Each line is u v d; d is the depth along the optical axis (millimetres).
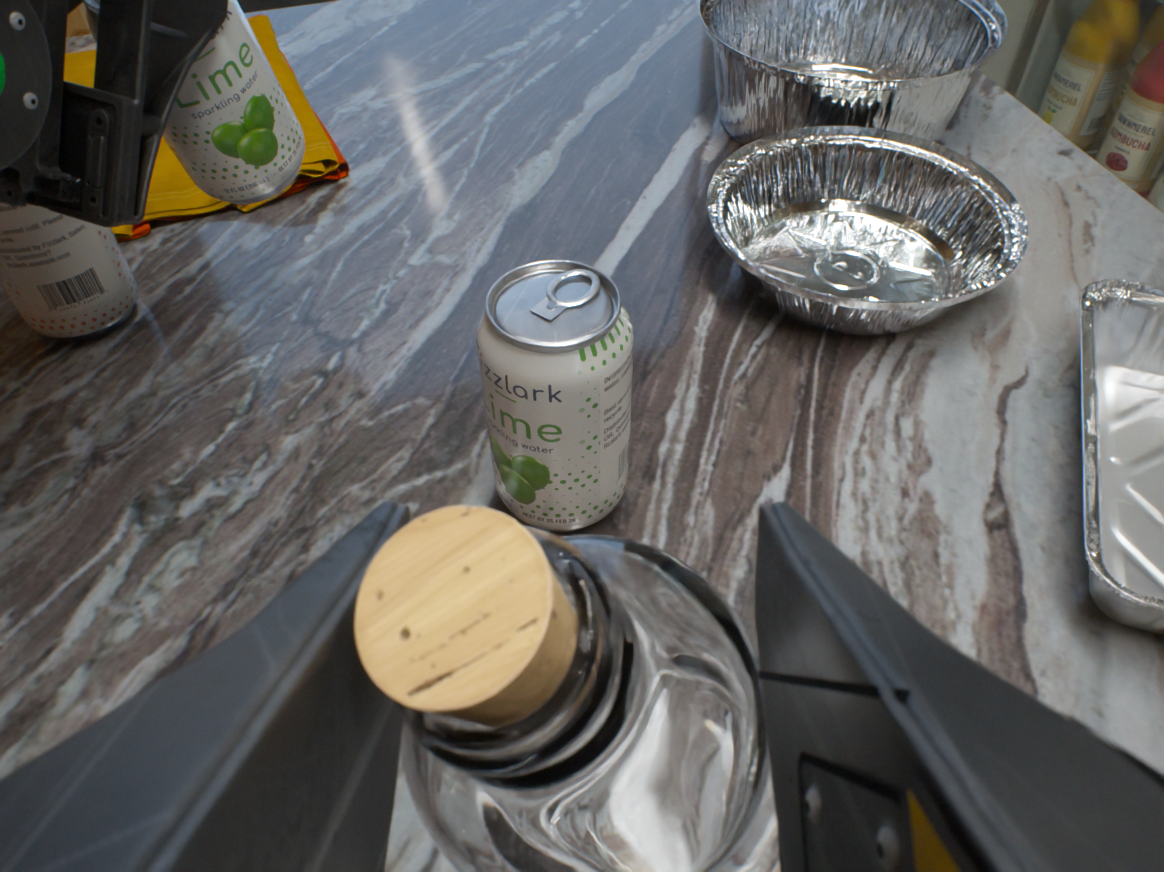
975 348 522
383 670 64
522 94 736
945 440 475
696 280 569
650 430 484
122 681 391
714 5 676
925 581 417
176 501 457
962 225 569
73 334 527
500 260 587
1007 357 517
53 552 437
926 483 456
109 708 382
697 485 458
